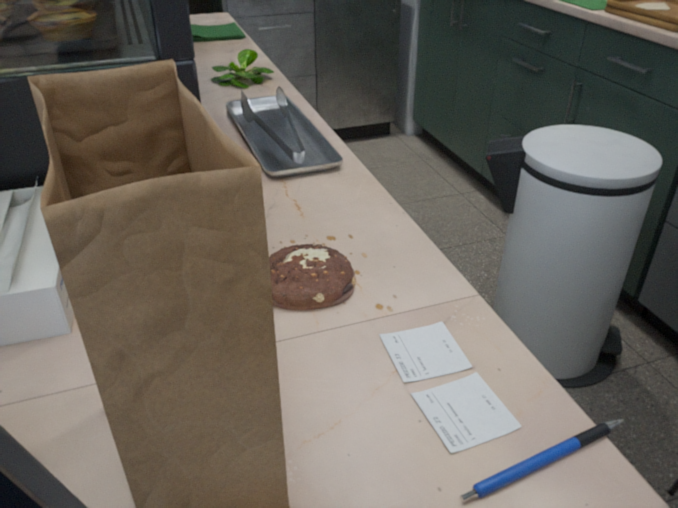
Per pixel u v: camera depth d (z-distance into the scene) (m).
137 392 0.247
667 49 1.672
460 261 2.329
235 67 1.072
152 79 0.333
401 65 3.303
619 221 1.479
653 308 1.898
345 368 0.464
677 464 1.542
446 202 2.734
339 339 0.492
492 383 0.450
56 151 0.282
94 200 0.199
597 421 1.661
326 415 0.424
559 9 2.025
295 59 2.949
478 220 2.596
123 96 0.328
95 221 0.203
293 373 0.459
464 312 0.522
